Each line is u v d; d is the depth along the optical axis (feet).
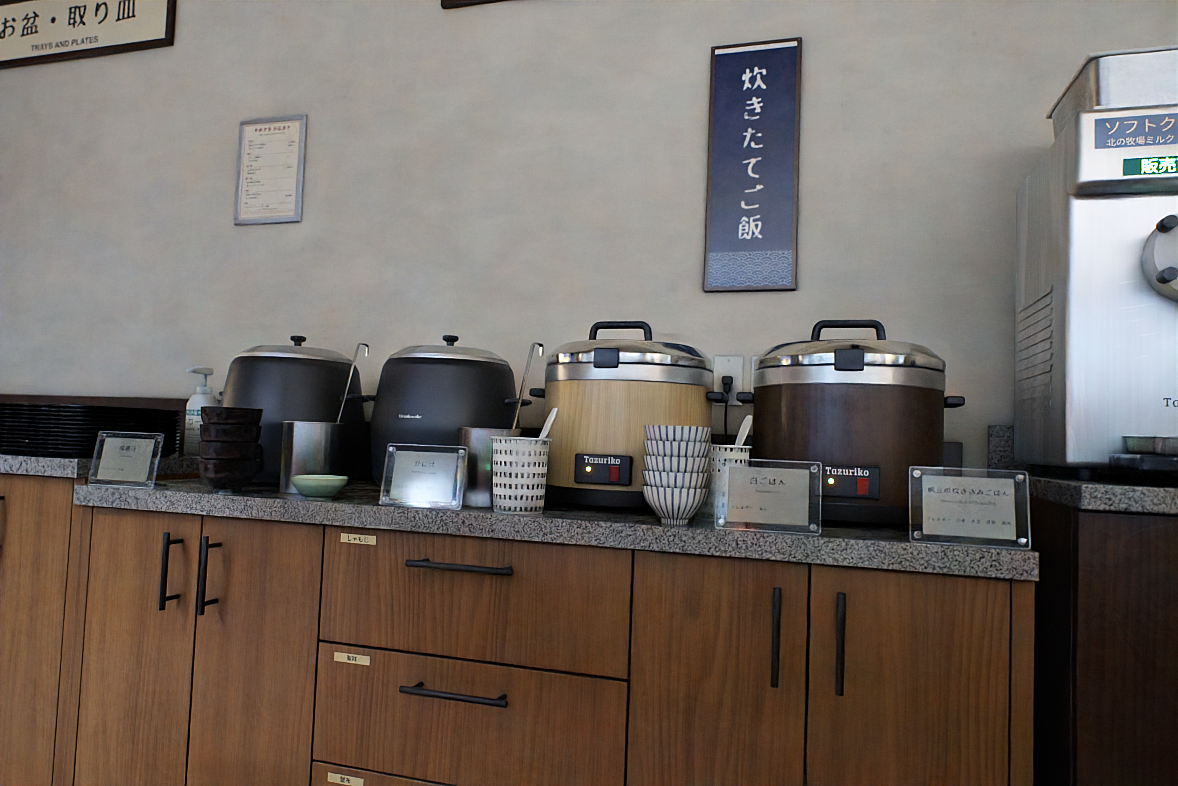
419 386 5.383
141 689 5.093
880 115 5.967
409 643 4.560
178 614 5.045
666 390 4.846
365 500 4.944
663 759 4.097
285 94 7.574
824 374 4.468
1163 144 3.953
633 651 4.177
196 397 6.995
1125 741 3.525
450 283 6.935
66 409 5.694
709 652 4.062
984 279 5.687
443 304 6.942
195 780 4.929
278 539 4.862
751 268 6.130
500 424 5.548
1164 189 4.040
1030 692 3.630
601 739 4.198
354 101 7.342
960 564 3.689
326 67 7.456
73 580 5.523
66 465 5.521
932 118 5.858
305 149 7.468
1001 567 3.638
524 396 6.666
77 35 8.367
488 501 4.770
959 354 5.705
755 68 6.218
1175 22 5.437
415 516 4.526
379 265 7.155
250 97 7.693
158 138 7.997
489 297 6.817
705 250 6.247
